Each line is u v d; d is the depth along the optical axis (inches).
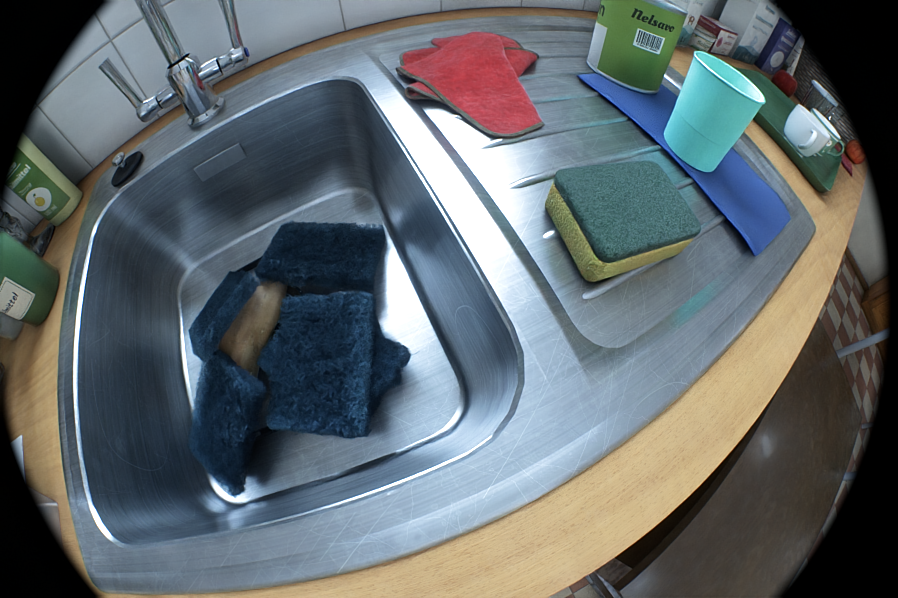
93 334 7.66
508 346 7.12
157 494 7.63
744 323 6.57
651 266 7.61
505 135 9.17
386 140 10.32
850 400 19.47
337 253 13.65
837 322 41.65
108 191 9.55
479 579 4.84
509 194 8.46
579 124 9.69
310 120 12.61
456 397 12.81
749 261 7.47
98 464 5.70
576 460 5.62
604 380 6.29
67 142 8.34
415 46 12.41
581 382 6.29
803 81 14.97
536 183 8.63
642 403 5.99
